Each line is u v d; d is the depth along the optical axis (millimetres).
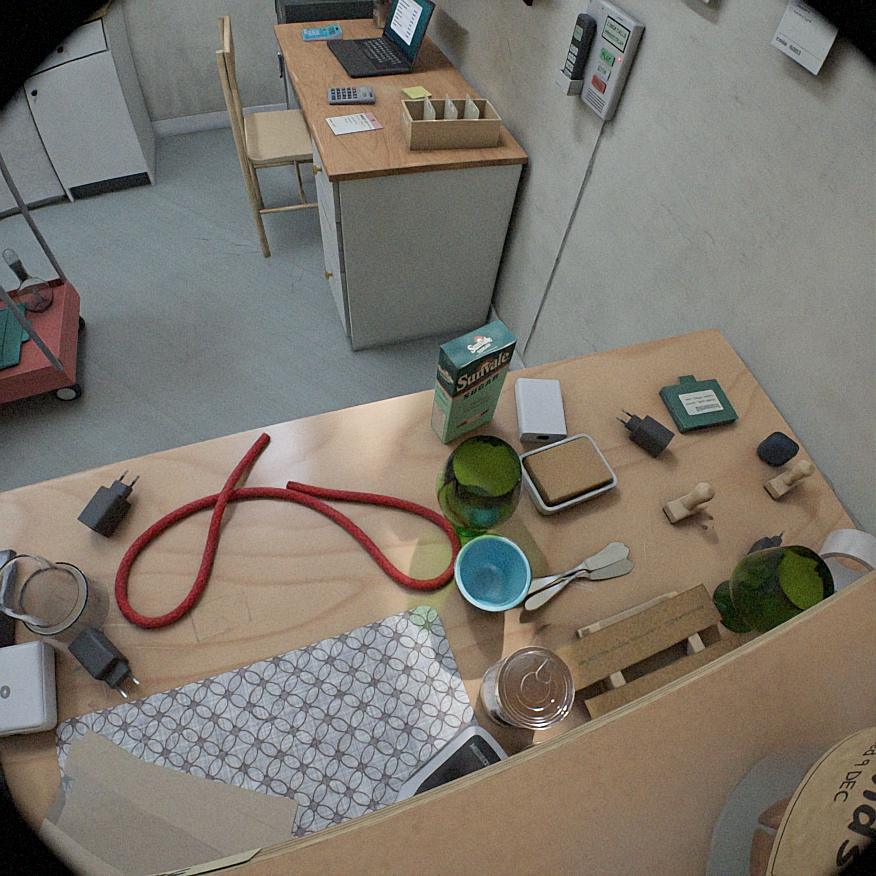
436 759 469
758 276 844
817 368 781
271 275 2068
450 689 552
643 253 1112
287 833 459
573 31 1094
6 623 500
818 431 808
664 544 674
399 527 642
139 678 515
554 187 1373
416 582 597
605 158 1138
